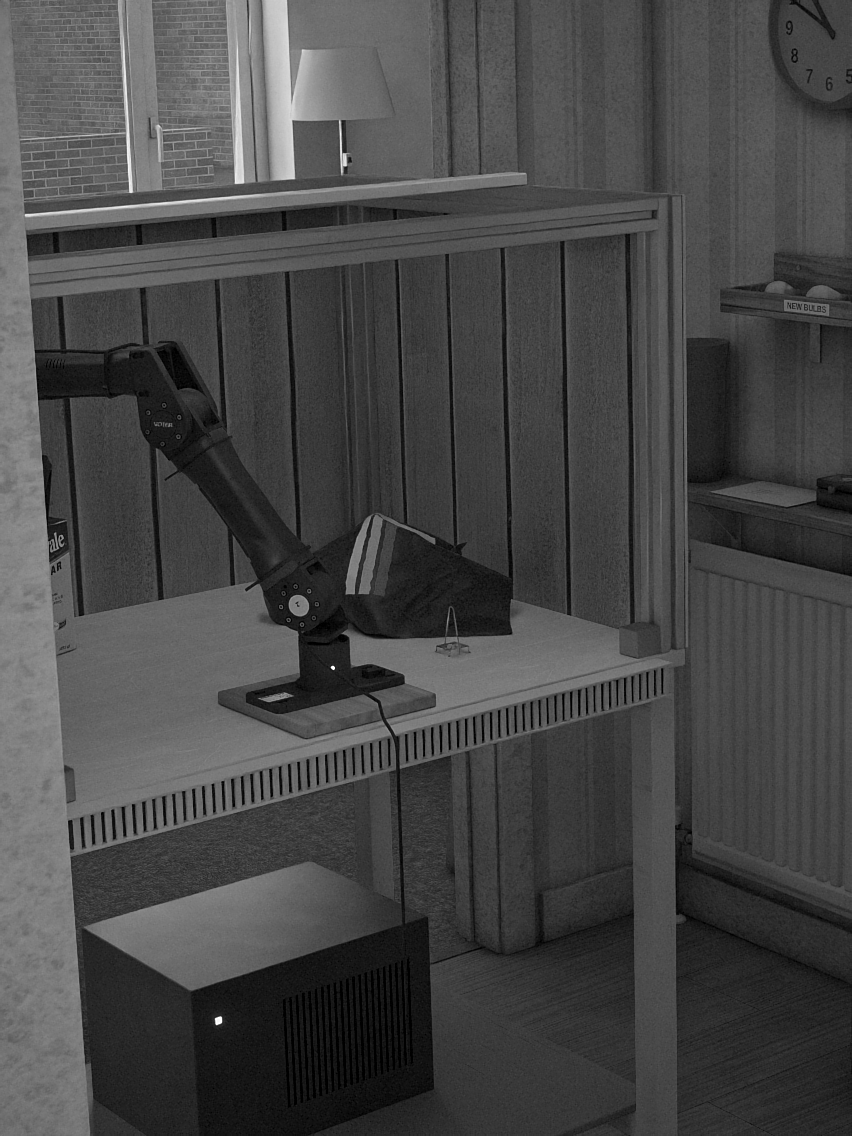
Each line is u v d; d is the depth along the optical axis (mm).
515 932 4263
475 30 3893
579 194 2968
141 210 2766
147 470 3295
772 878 4143
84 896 4613
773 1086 3716
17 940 981
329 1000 3088
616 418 3043
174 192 3202
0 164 918
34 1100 999
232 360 3350
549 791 4275
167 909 3223
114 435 3254
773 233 3962
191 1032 2968
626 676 2912
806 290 3905
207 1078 2989
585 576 3146
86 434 3227
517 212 2727
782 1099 3671
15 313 932
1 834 968
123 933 3144
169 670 2984
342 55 8157
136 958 3059
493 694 2835
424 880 4639
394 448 3451
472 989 4119
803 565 3966
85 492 3241
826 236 3865
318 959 3066
